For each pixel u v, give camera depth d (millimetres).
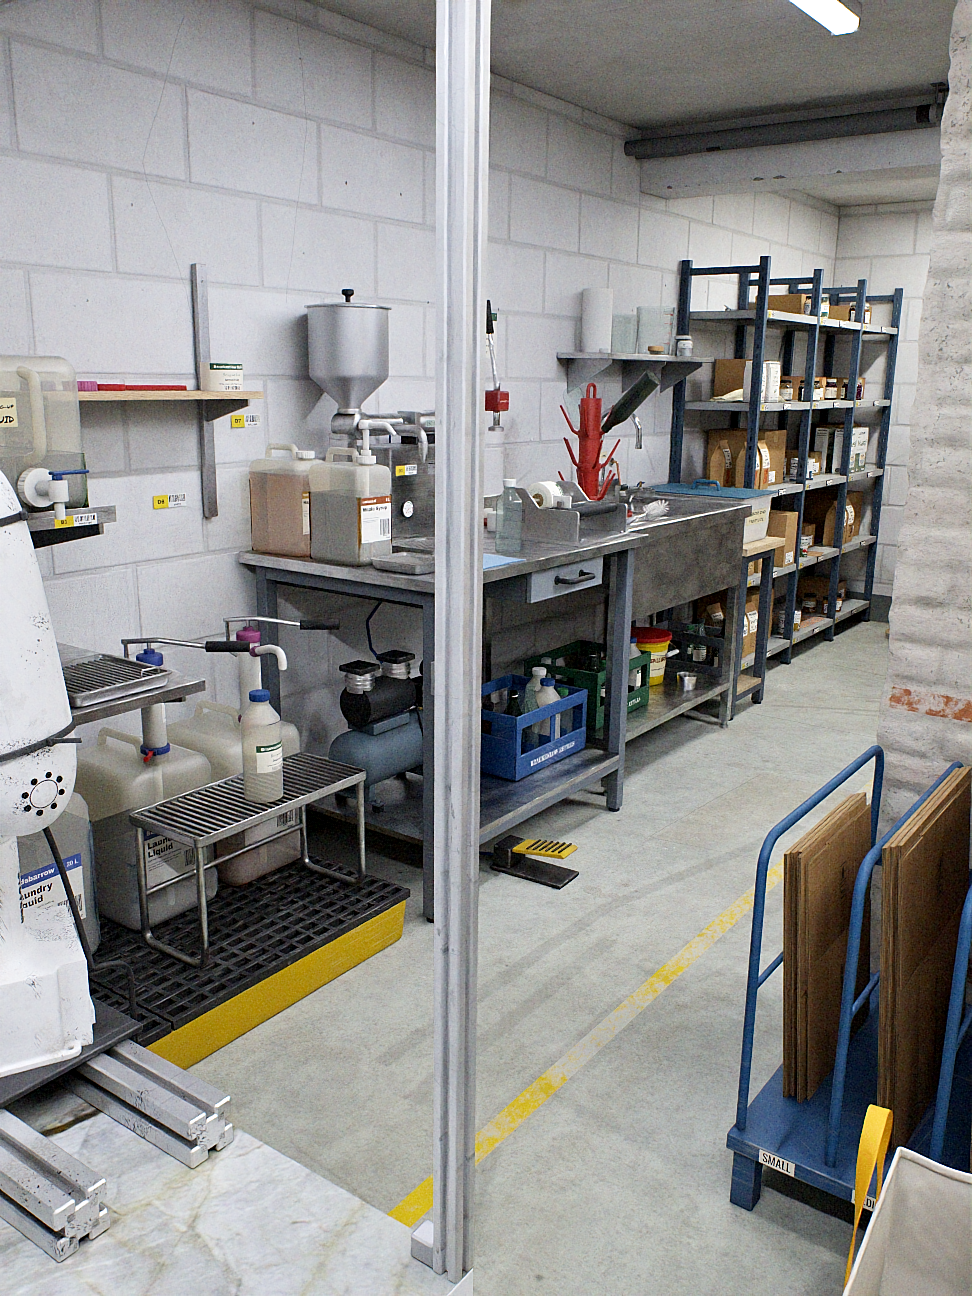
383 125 3151
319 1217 768
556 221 3923
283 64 2827
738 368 5028
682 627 4861
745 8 2861
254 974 2329
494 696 4081
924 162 3739
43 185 2357
